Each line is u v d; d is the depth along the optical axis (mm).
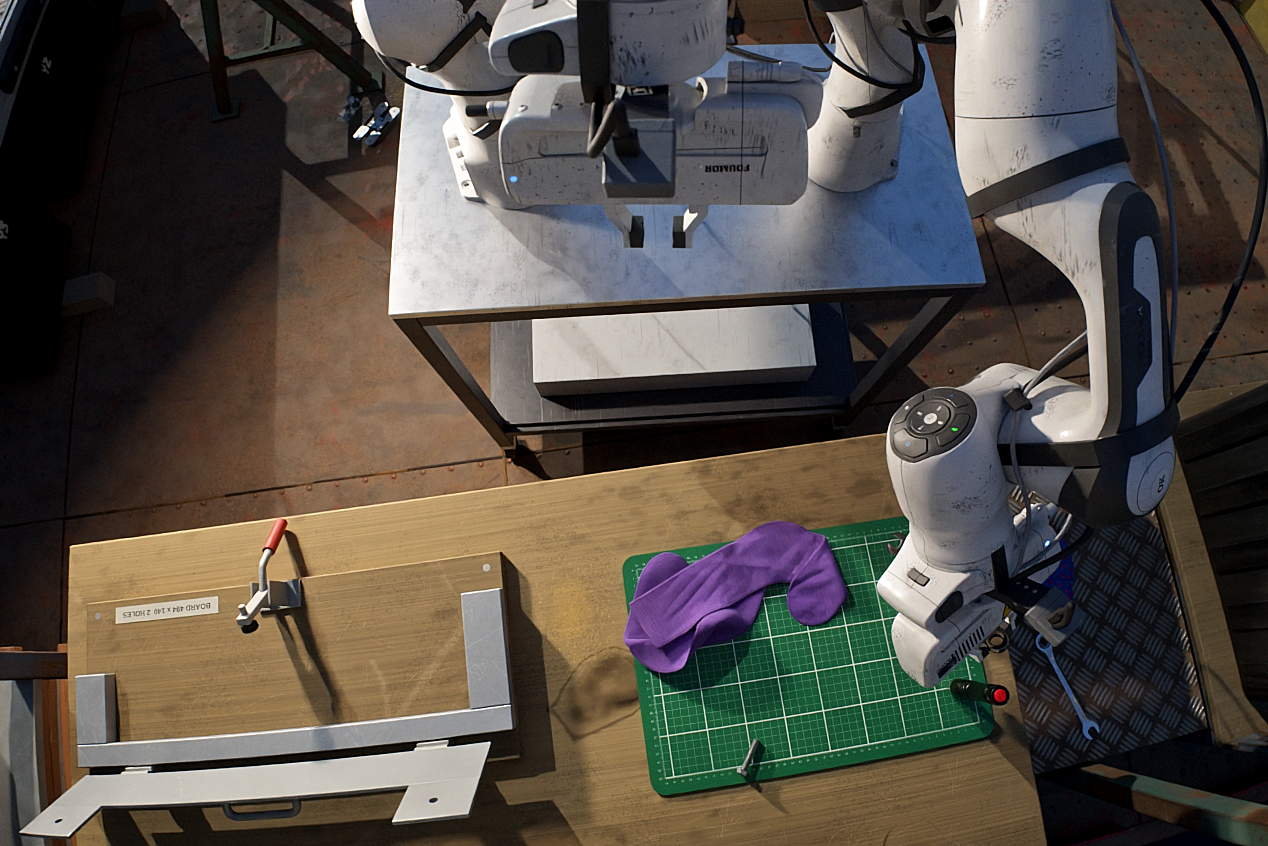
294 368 1902
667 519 926
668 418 1648
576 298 1010
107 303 1935
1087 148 418
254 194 2056
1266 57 2251
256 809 827
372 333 1929
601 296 1011
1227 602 1412
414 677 856
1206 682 1402
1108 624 1427
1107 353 450
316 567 909
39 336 1774
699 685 868
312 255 1996
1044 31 395
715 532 922
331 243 2006
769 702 862
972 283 1019
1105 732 1368
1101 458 469
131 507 1797
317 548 916
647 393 1651
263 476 1821
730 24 366
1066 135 419
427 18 710
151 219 2038
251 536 920
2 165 1763
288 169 2078
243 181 2069
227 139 2114
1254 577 1328
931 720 855
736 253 1029
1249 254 471
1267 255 2011
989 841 818
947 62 2188
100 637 864
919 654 619
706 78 411
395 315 1006
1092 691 1391
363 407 1871
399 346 1918
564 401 1645
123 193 2067
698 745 849
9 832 795
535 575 907
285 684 852
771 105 394
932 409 534
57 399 1881
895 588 608
